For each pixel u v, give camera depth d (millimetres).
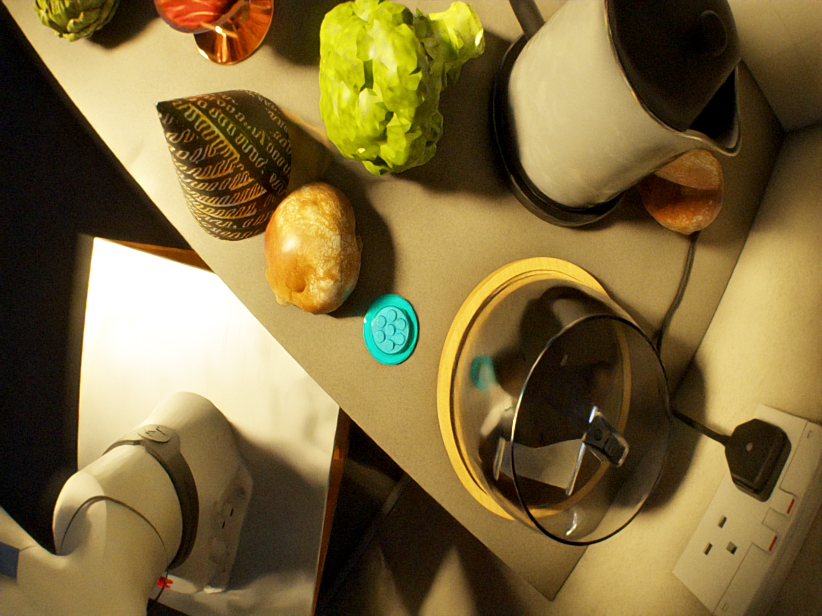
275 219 394
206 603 523
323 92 351
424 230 449
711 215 386
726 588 262
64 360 1263
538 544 474
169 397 502
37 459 1263
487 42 447
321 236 381
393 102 317
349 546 1368
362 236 445
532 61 356
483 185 452
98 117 414
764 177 483
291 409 523
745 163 479
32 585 178
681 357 480
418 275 451
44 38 400
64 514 278
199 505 419
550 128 346
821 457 237
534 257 460
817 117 415
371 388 451
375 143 348
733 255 482
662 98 238
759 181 482
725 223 479
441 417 434
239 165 359
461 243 453
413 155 349
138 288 501
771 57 429
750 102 477
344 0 433
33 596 173
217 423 500
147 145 421
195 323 509
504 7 446
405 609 812
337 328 446
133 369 504
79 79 409
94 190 1252
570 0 306
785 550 237
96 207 1255
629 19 234
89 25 366
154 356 506
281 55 430
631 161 302
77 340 1266
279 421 523
